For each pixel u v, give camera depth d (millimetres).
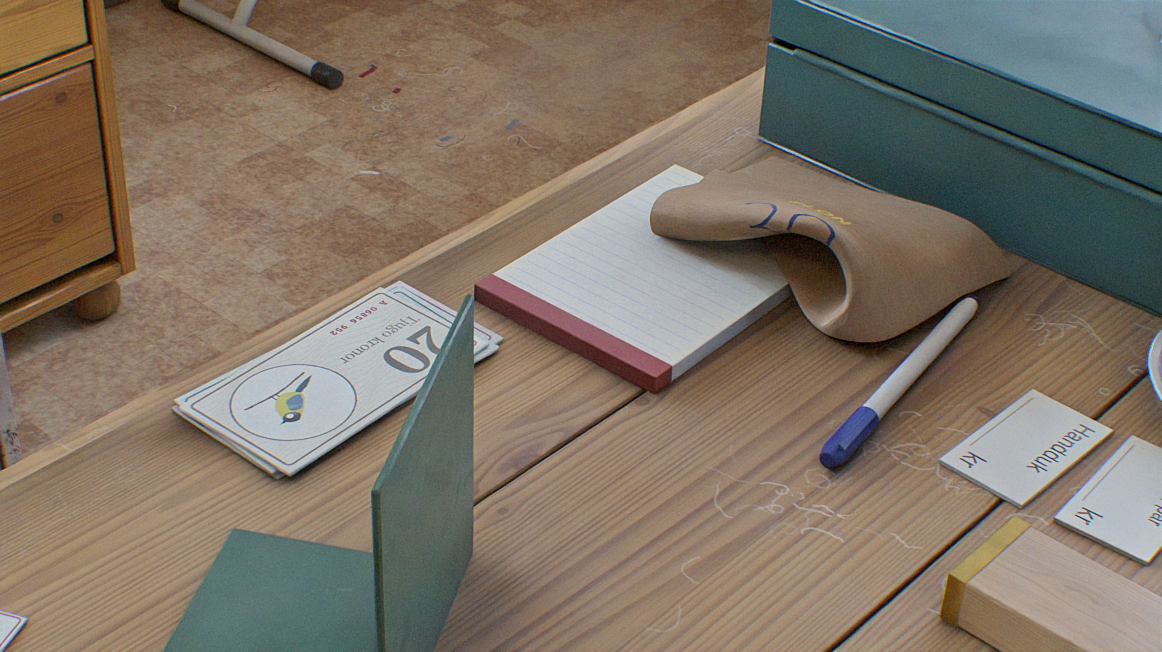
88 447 766
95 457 761
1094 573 692
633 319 838
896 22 911
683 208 876
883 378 824
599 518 741
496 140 2560
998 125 885
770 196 880
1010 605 676
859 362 833
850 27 920
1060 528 746
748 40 2834
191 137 2538
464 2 2909
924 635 694
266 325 2186
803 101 960
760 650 684
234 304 2219
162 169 2467
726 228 863
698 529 738
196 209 2389
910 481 766
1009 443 785
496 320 850
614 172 961
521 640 684
